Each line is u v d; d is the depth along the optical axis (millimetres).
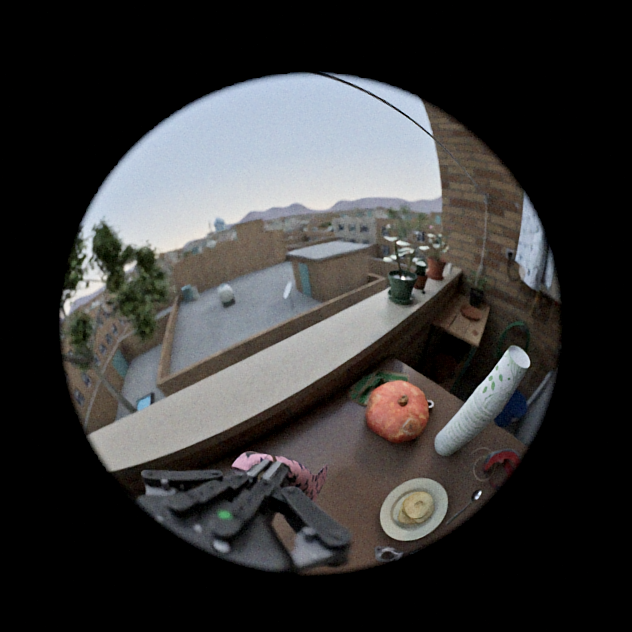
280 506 69
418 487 247
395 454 352
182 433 337
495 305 890
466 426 233
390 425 353
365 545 159
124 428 305
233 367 542
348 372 580
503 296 802
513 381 143
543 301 443
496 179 442
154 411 387
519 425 601
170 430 339
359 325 643
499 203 533
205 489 57
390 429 349
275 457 137
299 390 446
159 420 362
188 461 341
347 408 503
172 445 301
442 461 288
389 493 267
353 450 388
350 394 541
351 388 542
